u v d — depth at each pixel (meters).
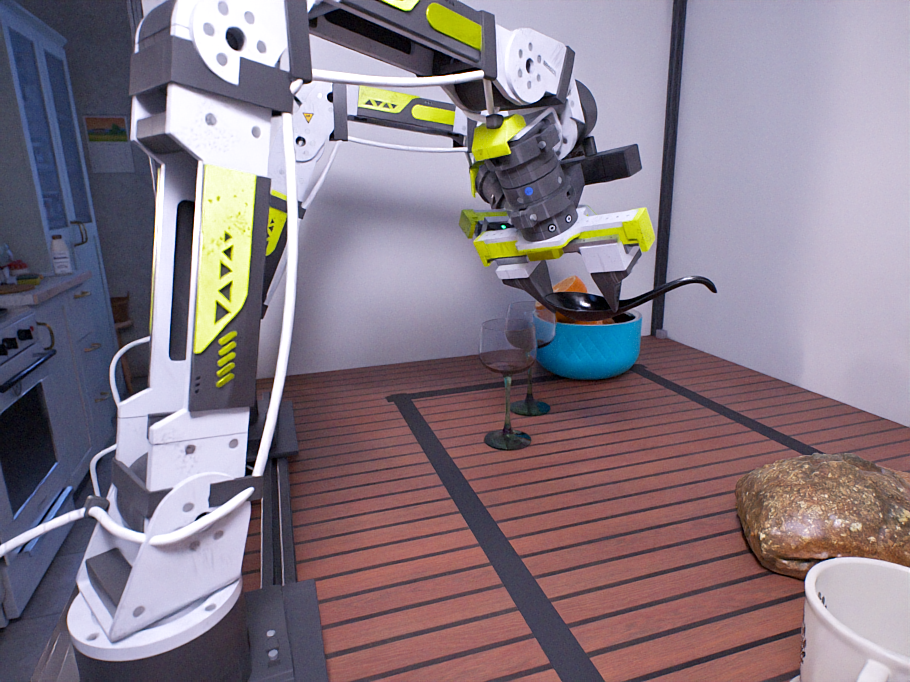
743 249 1.099
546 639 0.463
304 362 1.138
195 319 0.309
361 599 0.513
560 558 0.563
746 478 0.606
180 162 0.343
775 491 0.547
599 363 1.012
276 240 0.710
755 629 0.469
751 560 0.554
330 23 0.398
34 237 2.500
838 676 0.342
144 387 3.771
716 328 1.187
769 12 0.993
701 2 1.139
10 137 2.391
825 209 0.930
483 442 0.821
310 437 0.850
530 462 0.759
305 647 0.414
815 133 0.933
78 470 2.266
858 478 0.529
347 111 0.699
